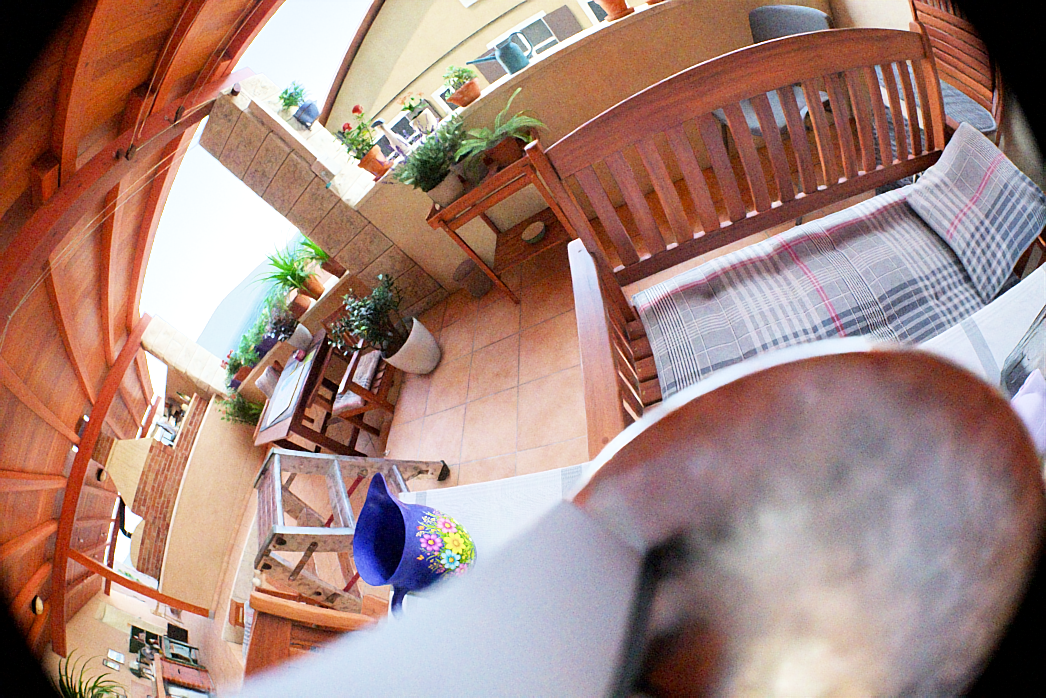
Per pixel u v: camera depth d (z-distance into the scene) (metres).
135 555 2.130
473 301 2.201
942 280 0.307
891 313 0.395
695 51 1.049
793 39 0.320
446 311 2.350
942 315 0.297
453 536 0.324
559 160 0.631
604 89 1.293
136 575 4.715
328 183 1.633
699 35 0.976
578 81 1.274
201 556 2.953
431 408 1.890
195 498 3.231
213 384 3.876
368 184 2.005
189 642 3.131
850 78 0.317
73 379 1.430
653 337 0.754
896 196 0.429
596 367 0.586
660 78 1.202
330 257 2.299
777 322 0.554
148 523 2.516
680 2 0.853
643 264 0.762
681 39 1.016
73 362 1.270
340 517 0.992
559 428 1.333
